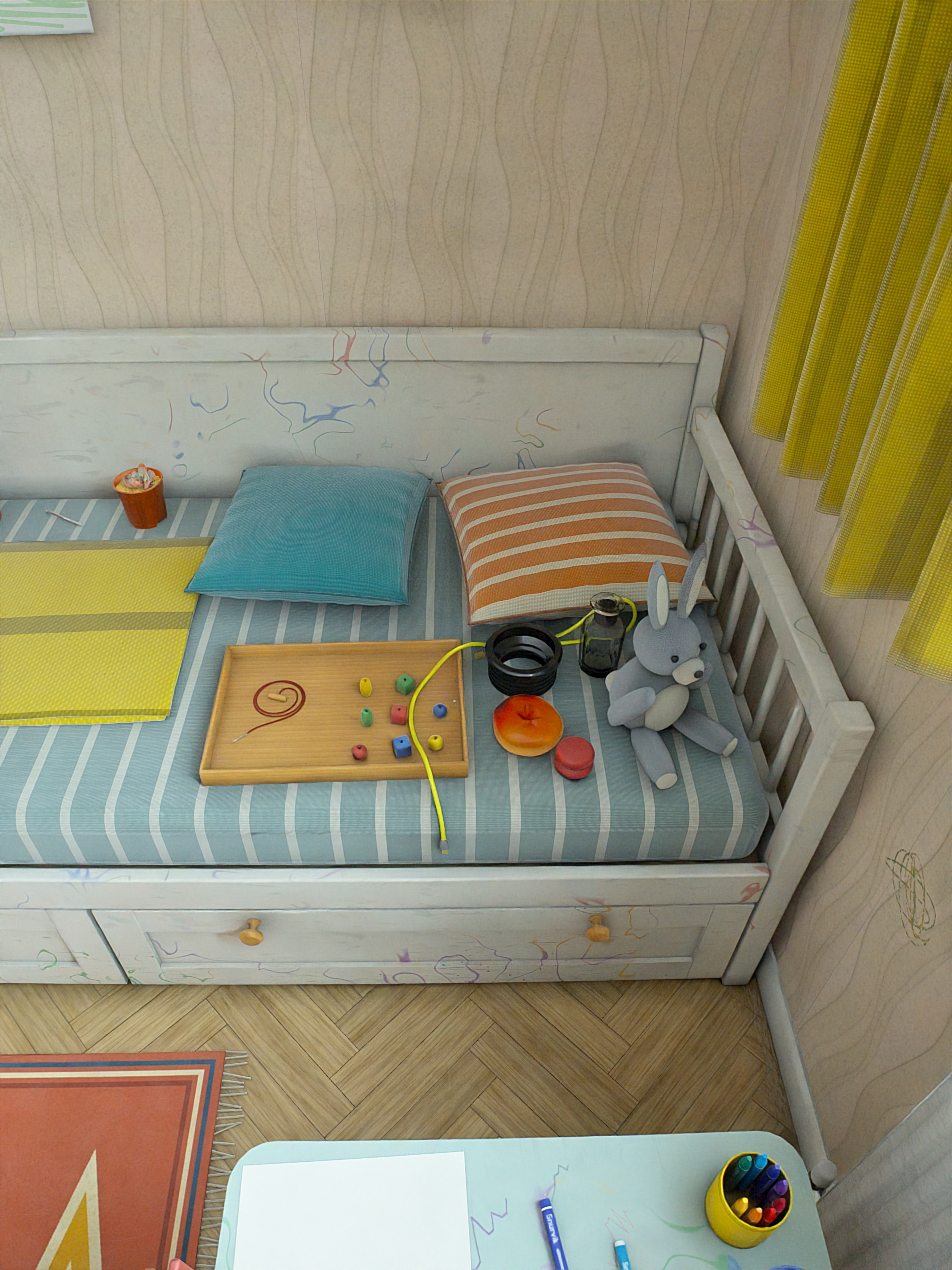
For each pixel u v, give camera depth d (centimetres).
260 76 127.0
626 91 129.5
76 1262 110.9
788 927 132.8
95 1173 119.0
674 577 138.3
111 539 158.1
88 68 125.4
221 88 127.9
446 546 157.8
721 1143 82.6
